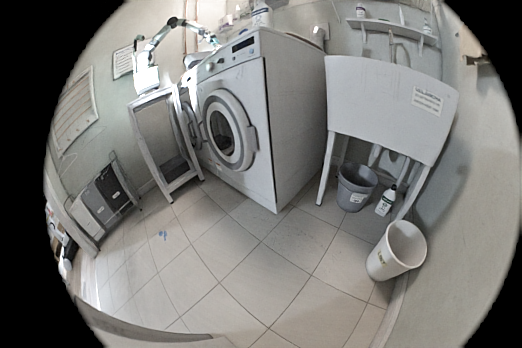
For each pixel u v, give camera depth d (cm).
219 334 33.1
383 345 18.0
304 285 54.8
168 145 120.8
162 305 36.1
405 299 29.7
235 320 40.3
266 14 26.7
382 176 103.0
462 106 17.7
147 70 43.4
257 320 41.3
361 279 52.5
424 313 14.4
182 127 85.7
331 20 51.7
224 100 52.6
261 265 63.5
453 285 10.2
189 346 13.4
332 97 48.9
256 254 68.5
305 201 97.6
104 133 47.0
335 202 95.2
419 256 35.2
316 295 50.1
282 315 43.5
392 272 38.5
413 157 39.6
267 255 68.0
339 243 70.7
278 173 72.0
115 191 62.6
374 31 41.7
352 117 49.0
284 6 55.4
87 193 34.8
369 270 52.4
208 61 48.8
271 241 74.7
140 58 33.3
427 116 27.5
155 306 33.7
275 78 44.9
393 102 34.4
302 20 61.7
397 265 35.0
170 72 83.1
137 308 26.1
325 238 74.2
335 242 71.5
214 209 94.2
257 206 95.8
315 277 57.5
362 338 28.4
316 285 54.1
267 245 72.7
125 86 47.8
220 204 97.9
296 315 43.3
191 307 41.1
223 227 82.1
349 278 54.3
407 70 23.3
